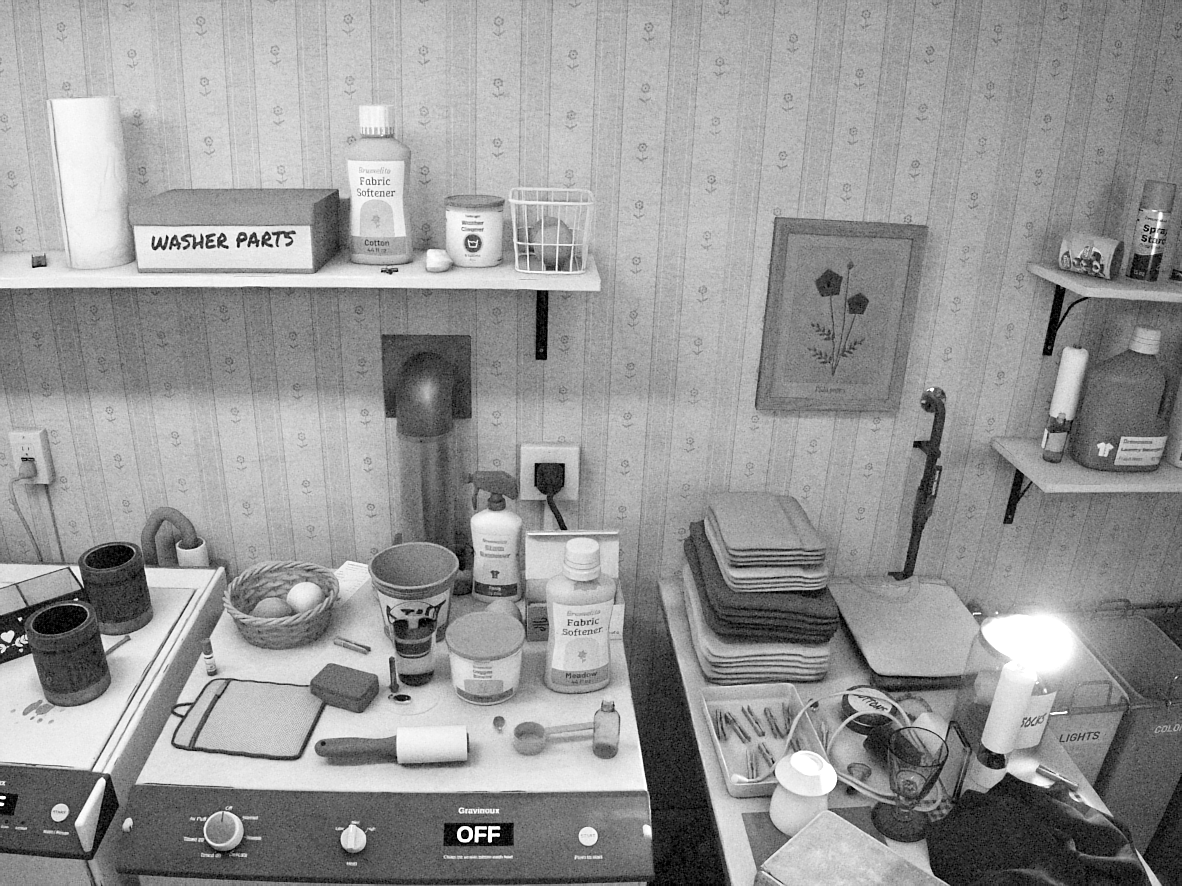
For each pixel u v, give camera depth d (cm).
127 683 139.8
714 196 163.5
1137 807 182.9
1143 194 155.0
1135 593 205.9
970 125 160.7
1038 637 141.3
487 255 149.2
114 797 122.1
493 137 157.0
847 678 163.0
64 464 175.8
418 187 159.6
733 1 150.3
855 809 132.2
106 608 149.2
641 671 204.1
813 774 124.2
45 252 156.3
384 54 150.3
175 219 137.4
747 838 126.9
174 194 147.6
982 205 166.8
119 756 125.0
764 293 171.3
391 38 149.3
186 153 154.2
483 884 116.1
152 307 164.6
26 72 146.2
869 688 153.8
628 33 151.5
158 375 169.9
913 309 172.0
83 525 181.4
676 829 222.2
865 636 167.3
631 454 182.7
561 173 160.3
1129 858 116.4
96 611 149.8
